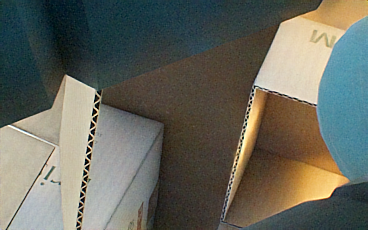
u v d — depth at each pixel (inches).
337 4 23.53
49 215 25.49
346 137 3.83
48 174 26.89
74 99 14.40
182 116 29.03
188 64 27.27
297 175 27.68
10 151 17.86
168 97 28.65
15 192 17.23
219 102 27.92
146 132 29.05
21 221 25.15
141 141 28.66
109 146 28.28
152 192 31.24
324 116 4.02
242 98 27.41
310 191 27.14
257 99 22.91
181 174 31.17
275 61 22.31
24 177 17.50
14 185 17.33
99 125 29.08
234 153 29.33
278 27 24.89
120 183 26.96
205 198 31.62
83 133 12.45
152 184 30.73
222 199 31.29
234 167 23.83
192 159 30.37
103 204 26.14
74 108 14.33
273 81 21.60
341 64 3.90
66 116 16.09
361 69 3.72
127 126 29.19
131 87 28.99
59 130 18.53
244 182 27.13
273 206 26.40
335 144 3.97
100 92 11.21
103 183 26.86
